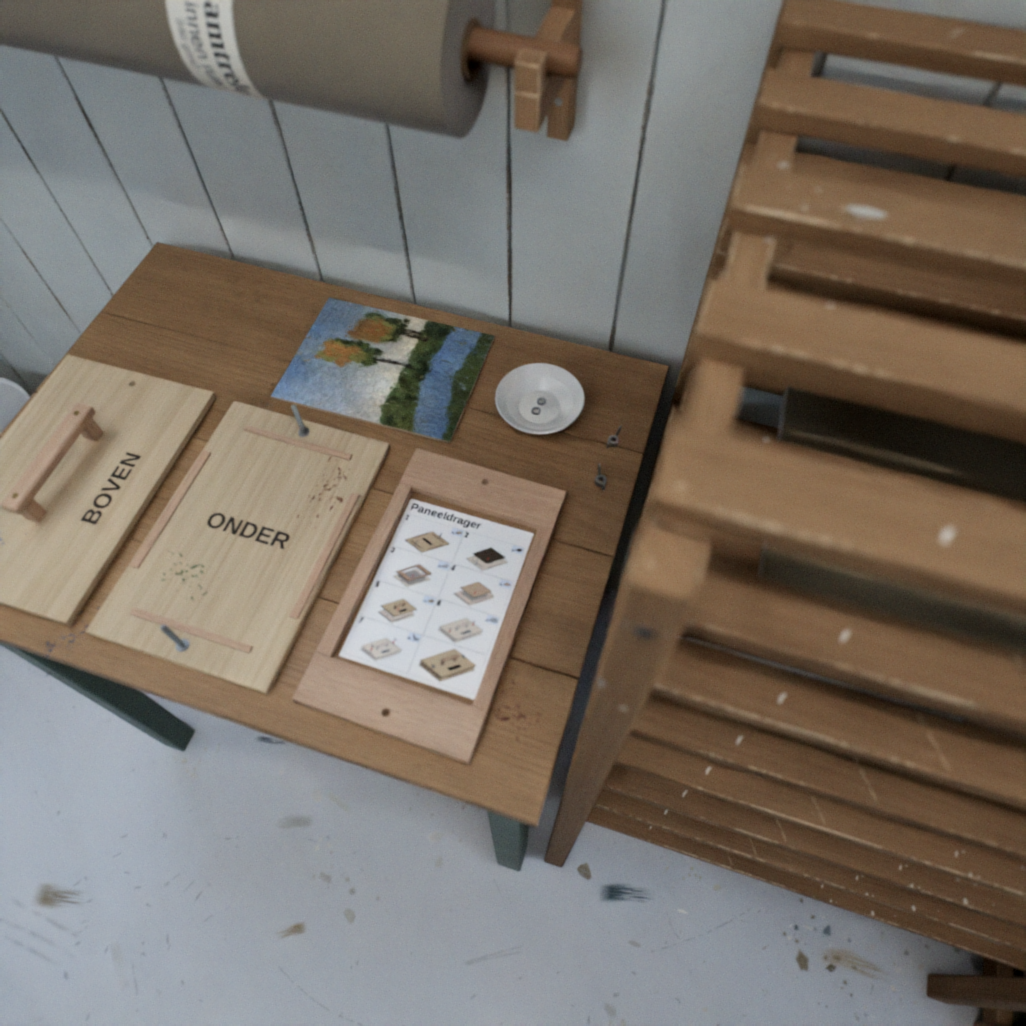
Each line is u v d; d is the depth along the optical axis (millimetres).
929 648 449
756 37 660
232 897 1343
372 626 812
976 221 453
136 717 1279
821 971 1285
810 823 751
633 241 877
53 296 1370
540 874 1361
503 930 1317
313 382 976
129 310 1046
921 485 507
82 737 1484
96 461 904
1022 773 534
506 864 1320
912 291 598
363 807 1419
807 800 761
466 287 1023
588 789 752
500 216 907
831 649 449
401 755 745
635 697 483
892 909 1044
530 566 835
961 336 407
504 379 952
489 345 1008
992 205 649
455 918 1326
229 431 930
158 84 904
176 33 642
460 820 1407
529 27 714
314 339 1013
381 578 841
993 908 823
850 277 605
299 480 894
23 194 1155
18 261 1311
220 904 1338
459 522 876
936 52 550
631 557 363
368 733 756
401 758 744
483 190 884
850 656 447
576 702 1518
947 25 561
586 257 917
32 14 671
